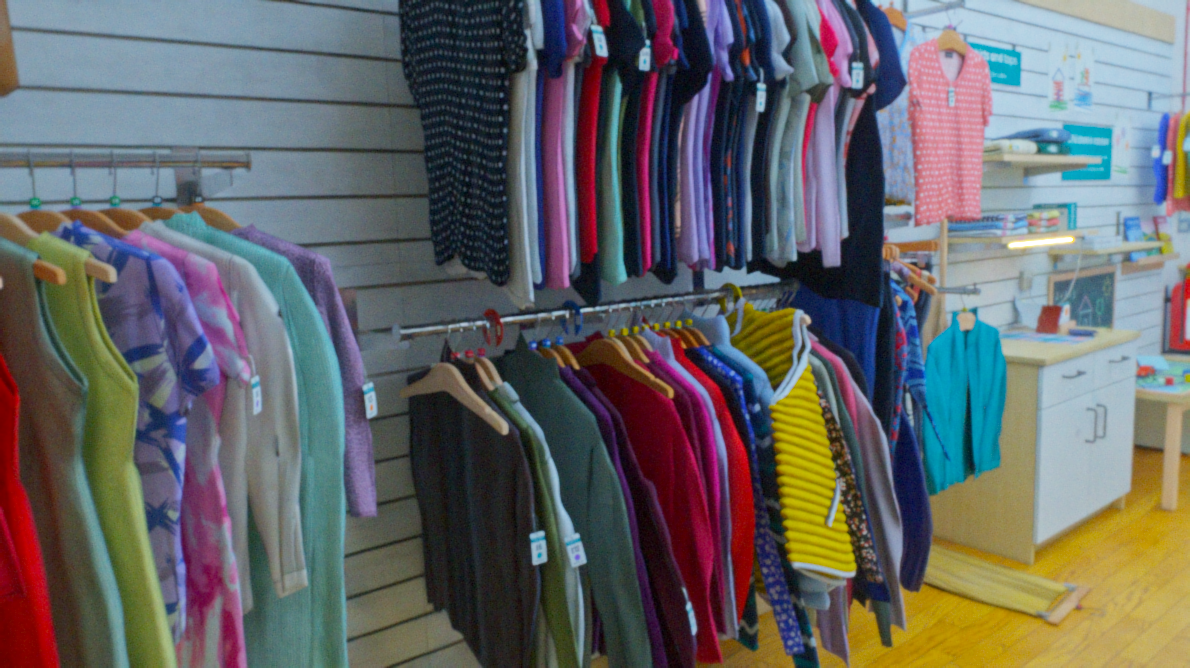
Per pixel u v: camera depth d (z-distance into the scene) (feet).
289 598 4.499
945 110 8.456
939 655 8.088
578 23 4.964
